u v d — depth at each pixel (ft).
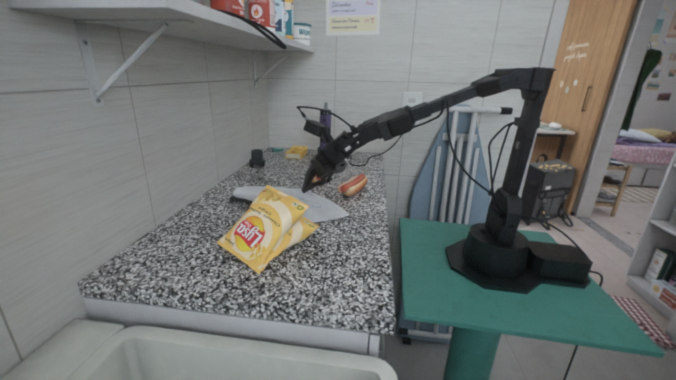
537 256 2.294
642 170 12.121
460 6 3.789
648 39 7.830
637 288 6.233
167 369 1.594
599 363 4.695
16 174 1.366
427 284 2.238
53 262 1.556
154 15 1.399
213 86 2.977
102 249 1.841
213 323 1.644
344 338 1.553
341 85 4.291
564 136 9.498
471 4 3.767
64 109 1.559
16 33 1.330
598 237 8.379
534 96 1.961
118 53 1.861
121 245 1.983
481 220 4.401
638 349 1.744
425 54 4.018
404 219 3.221
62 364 1.402
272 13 2.814
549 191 8.730
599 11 8.796
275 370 1.490
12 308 1.386
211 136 3.003
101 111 1.771
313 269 1.838
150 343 1.551
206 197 2.827
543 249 2.384
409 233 2.943
